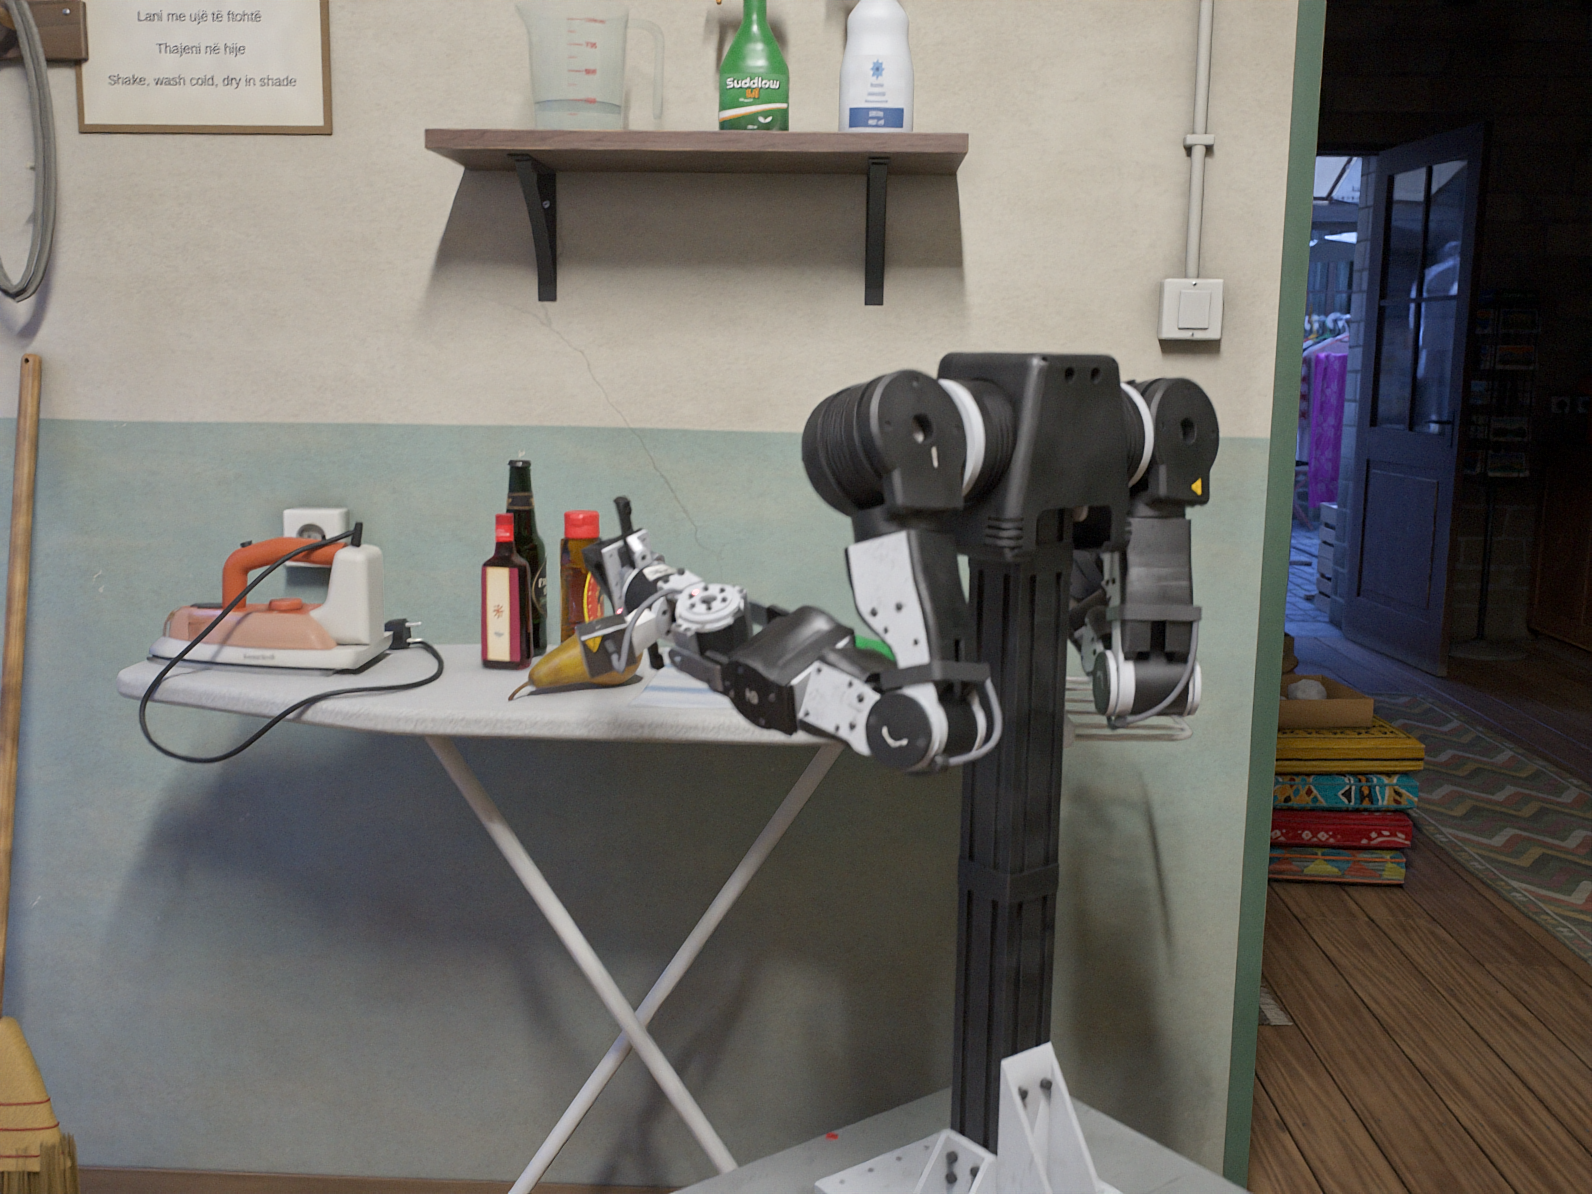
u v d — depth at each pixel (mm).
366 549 1673
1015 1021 1288
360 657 1640
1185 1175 1415
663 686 1616
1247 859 1939
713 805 1954
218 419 1903
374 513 1914
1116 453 1216
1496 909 3439
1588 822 4092
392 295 1869
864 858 1957
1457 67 6442
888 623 1098
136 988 2028
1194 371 1843
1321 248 11216
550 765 1955
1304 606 7725
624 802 1958
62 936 2021
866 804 1946
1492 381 6286
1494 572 6770
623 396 1877
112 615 1949
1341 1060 2678
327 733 1961
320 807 1977
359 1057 2029
